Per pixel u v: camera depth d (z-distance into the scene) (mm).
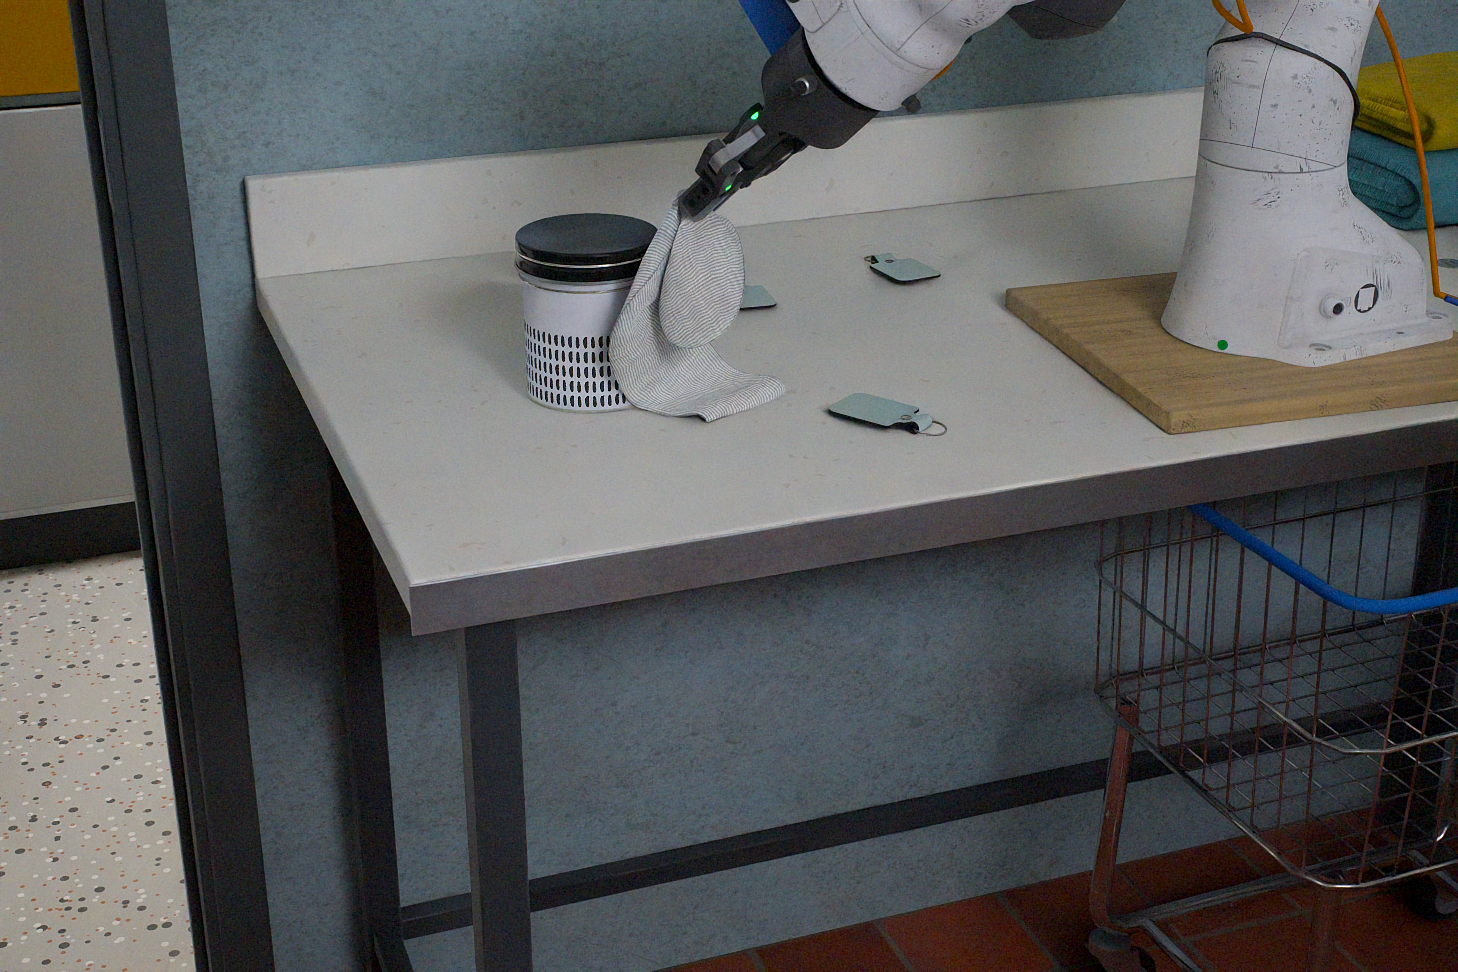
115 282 1822
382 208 1807
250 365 1842
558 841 2160
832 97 1289
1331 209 1530
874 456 1423
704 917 2269
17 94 2899
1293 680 2446
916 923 2352
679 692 2142
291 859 2054
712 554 1309
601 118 1869
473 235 1846
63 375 3073
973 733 2304
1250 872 2445
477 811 1372
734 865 2173
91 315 3054
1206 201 1553
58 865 2466
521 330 1668
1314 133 1499
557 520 1326
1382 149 1943
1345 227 1539
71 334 3054
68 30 2890
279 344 1701
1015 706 2310
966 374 1571
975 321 1685
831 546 1339
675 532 1309
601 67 1851
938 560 2195
